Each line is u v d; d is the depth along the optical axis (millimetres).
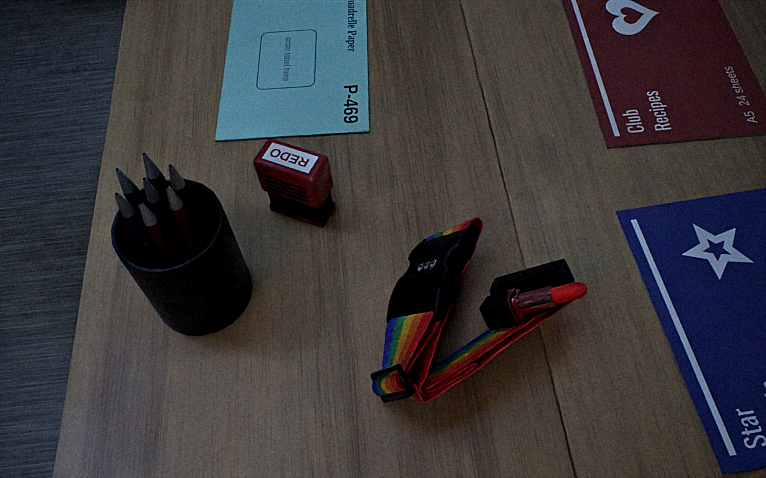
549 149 610
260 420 495
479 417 486
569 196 581
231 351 525
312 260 564
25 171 1838
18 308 1613
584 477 460
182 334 536
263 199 601
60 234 1720
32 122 1933
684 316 514
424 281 504
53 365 1529
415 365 484
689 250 543
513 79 657
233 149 633
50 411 1472
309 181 526
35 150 1876
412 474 468
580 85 648
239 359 521
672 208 565
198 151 635
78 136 1893
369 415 492
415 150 619
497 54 677
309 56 688
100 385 517
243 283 527
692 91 631
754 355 494
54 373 1519
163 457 485
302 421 493
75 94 1982
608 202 576
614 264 544
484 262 553
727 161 590
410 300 506
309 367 514
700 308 516
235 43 705
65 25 2148
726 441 464
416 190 595
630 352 504
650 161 595
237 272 511
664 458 463
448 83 660
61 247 1698
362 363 513
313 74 674
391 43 695
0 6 2219
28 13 2191
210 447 487
